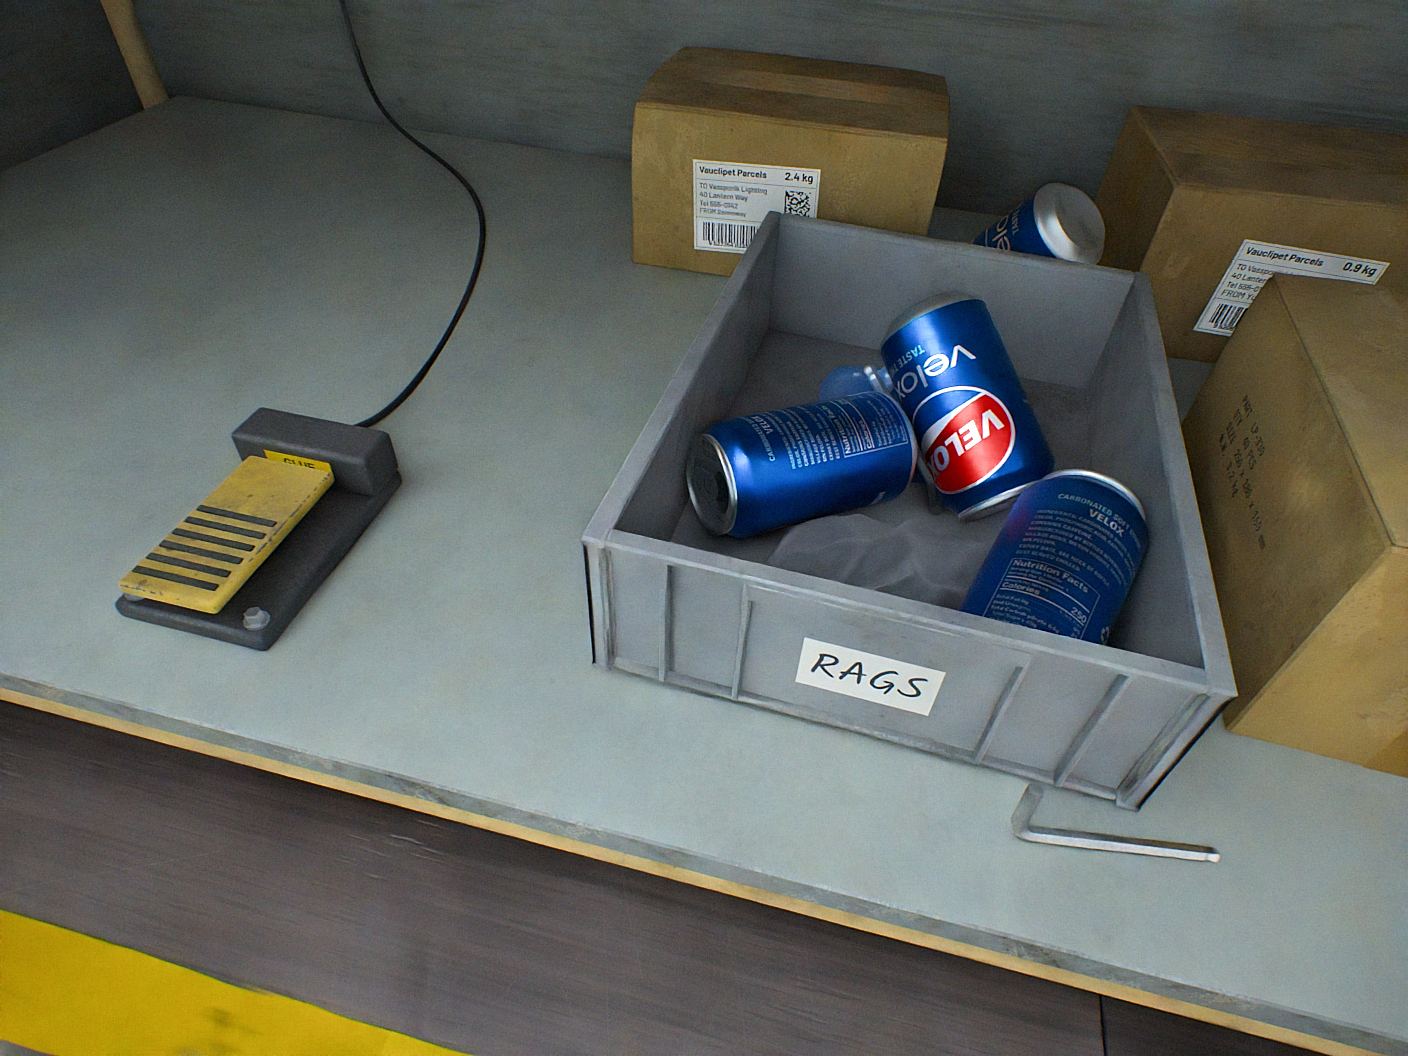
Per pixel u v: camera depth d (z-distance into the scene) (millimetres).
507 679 402
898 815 361
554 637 421
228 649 406
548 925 437
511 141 939
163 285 649
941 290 572
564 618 431
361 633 417
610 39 841
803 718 394
